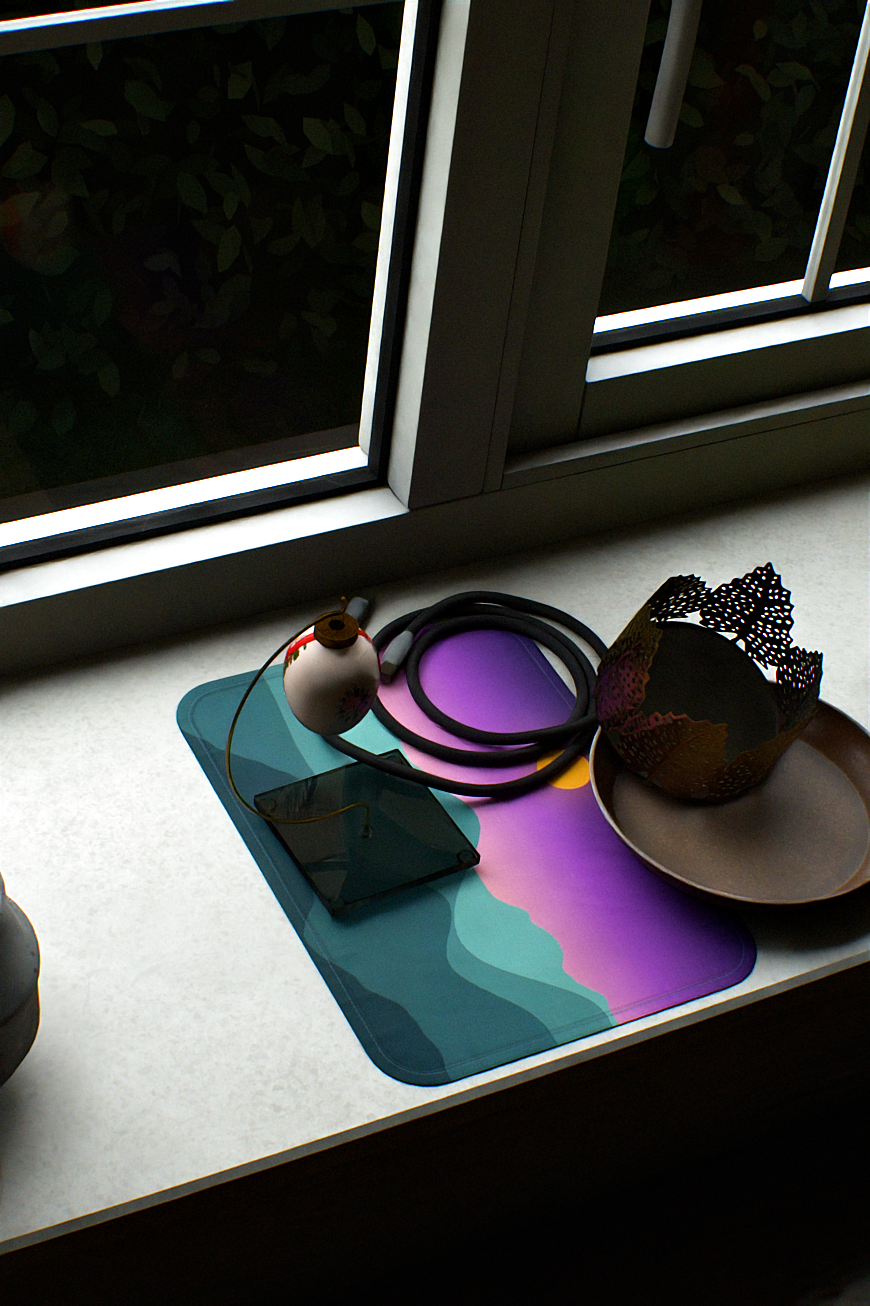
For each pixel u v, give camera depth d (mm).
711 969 1183
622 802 1260
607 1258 1260
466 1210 1235
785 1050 1280
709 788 1249
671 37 1165
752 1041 1256
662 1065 1230
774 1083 1300
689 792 1253
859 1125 1346
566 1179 1262
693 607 1300
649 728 1227
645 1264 1259
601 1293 1242
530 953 1179
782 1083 1304
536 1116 1204
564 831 1246
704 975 1179
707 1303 1243
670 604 1291
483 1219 1250
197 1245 1138
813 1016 1270
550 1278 1246
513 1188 1242
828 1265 1269
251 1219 1145
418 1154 1176
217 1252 1150
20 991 1024
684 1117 1277
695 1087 1261
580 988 1165
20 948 1033
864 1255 1276
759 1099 1304
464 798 1257
